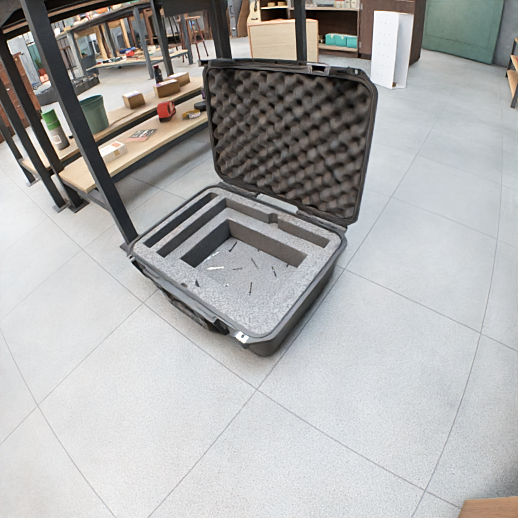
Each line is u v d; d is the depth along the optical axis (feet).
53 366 2.194
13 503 1.392
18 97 2.561
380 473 1.501
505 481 1.273
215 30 4.664
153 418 1.882
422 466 1.478
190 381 2.062
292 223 2.491
